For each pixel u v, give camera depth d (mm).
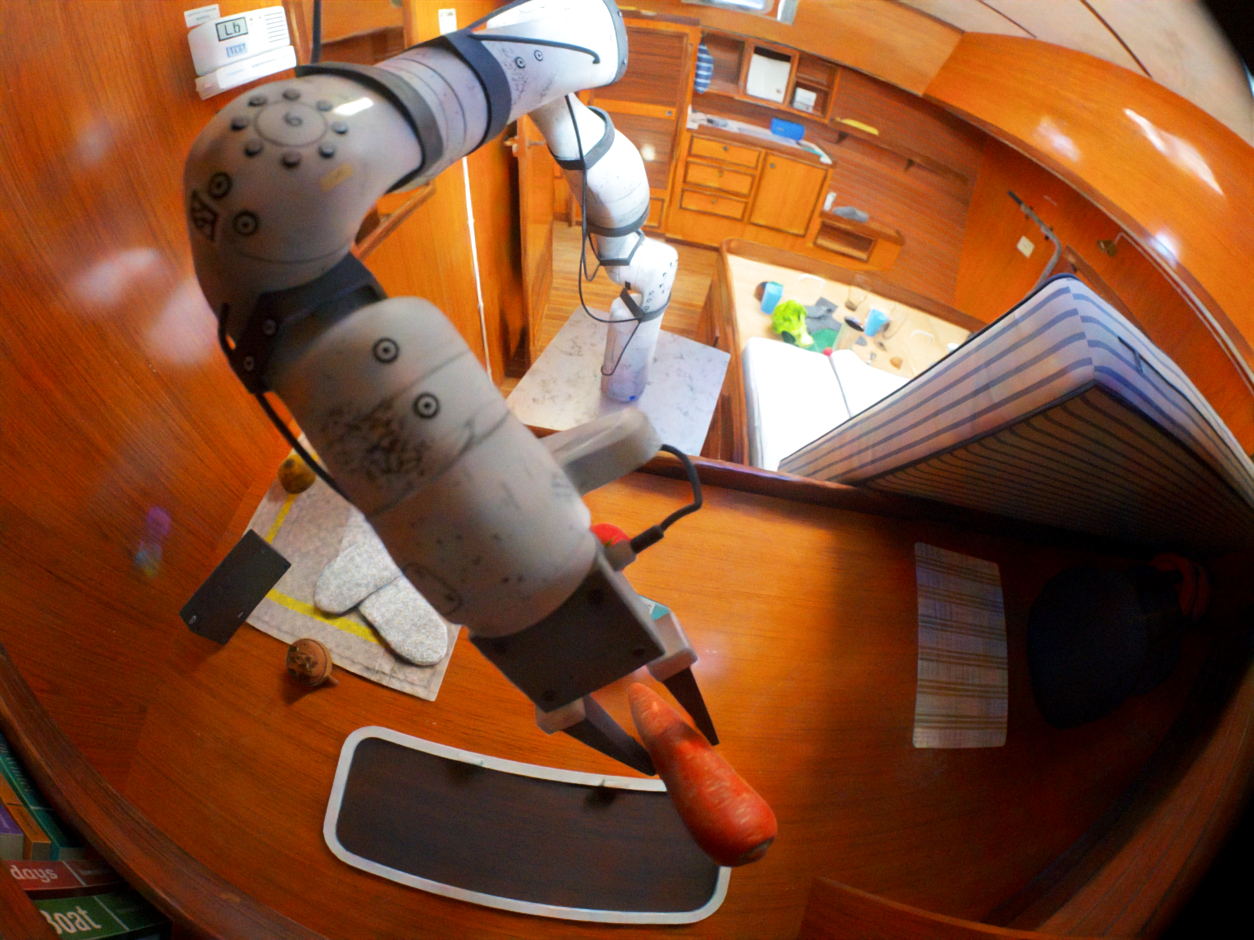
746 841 127
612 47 251
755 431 999
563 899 269
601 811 328
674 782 176
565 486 161
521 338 2007
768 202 2198
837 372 1076
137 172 250
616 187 432
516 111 212
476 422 139
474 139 190
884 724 352
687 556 495
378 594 449
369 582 449
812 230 2253
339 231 124
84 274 234
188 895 78
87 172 195
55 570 235
